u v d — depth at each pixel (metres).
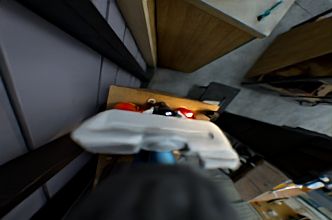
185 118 0.145
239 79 1.311
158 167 0.052
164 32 0.455
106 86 0.381
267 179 1.256
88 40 0.190
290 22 1.032
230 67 1.200
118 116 0.108
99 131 0.075
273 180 1.199
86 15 0.122
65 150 0.219
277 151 0.715
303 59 0.792
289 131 0.776
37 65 0.156
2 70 0.129
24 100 0.158
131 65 0.348
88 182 0.413
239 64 1.197
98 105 0.381
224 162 0.085
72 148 0.229
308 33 0.830
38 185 0.158
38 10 0.122
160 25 0.412
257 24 0.316
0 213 0.119
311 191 3.399
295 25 1.027
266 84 1.184
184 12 0.322
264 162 1.329
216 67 1.173
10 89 0.142
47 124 0.212
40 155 0.194
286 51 0.937
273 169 1.223
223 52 0.521
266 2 0.289
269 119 1.893
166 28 0.423
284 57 0.933
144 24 0.322
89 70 0.265
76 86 0.245
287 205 2.857
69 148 0.227
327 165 0.530
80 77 0.245
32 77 0.156
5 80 0.136
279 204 2.834
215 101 1.091
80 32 0.161
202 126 0.129
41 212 0.301
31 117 0.178
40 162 0.180
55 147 0.221
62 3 0.100
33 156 0.189
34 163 0.176
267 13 0.294
